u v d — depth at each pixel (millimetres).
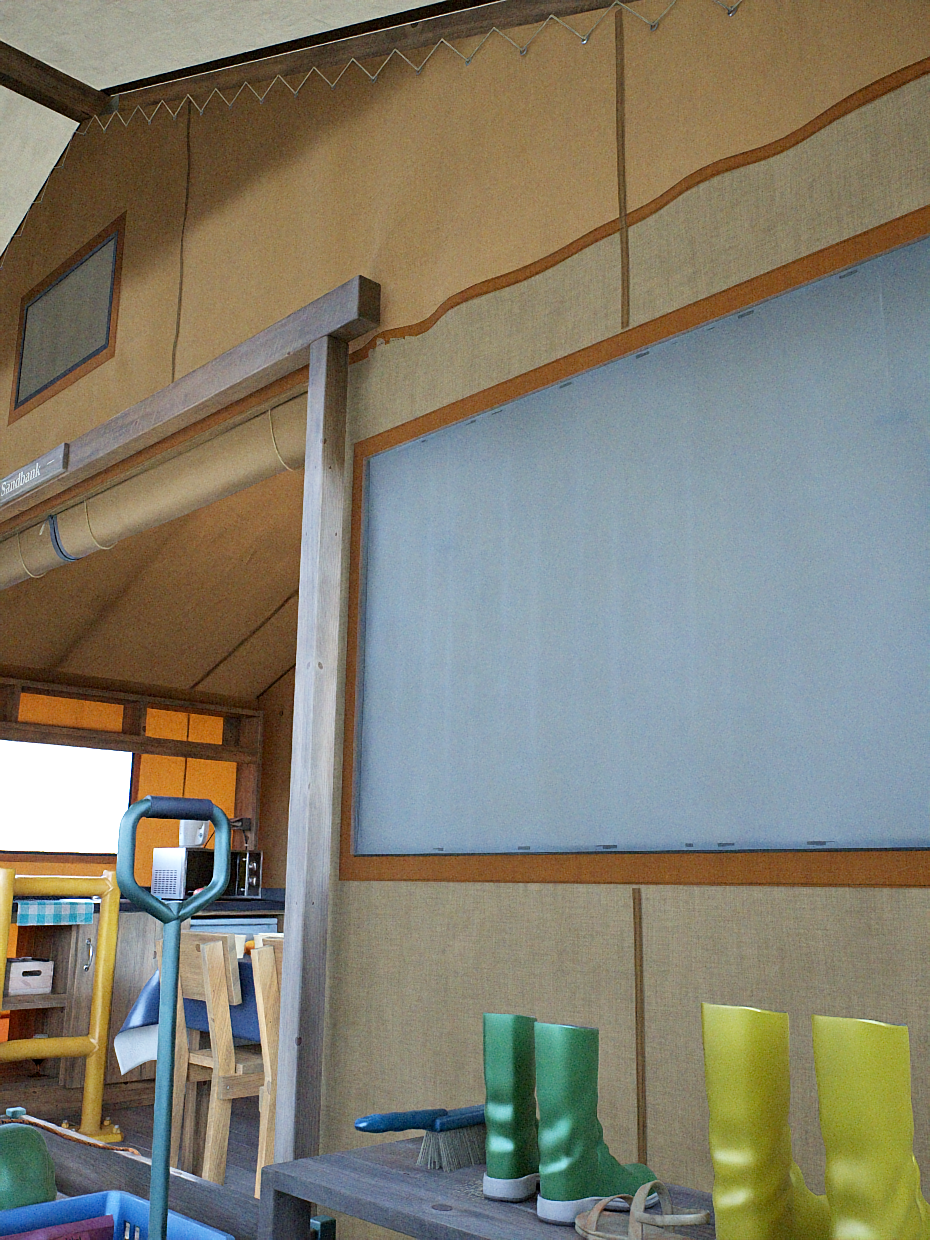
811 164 1535
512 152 2004
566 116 1918
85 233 3352
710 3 1716
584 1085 1211
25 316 3579
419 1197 1275
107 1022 4768
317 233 2399
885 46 1475
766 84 1624
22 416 3464
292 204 2519
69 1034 5160
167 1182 1379
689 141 1690
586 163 1849
